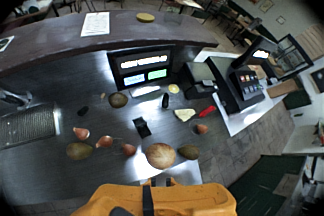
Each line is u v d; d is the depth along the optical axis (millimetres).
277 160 1259
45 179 266
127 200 108
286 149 1952
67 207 745
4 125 247
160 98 515
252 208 713
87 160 348
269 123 2105
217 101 607
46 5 715
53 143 326
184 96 554
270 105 806
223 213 76
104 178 342
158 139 450
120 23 334
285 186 731
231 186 1312
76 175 314
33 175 253
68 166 317
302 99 2125
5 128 245
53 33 247
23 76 268
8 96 229
